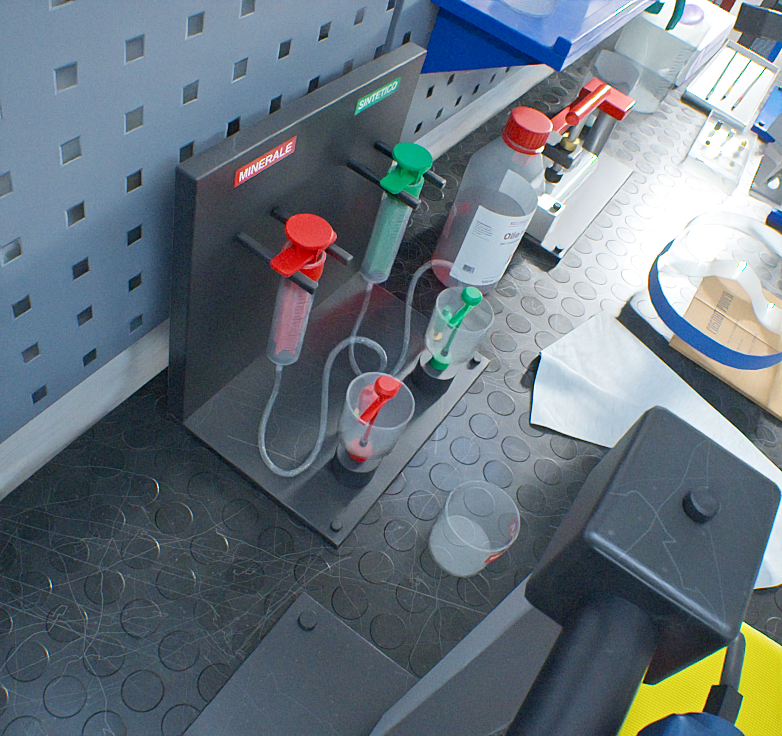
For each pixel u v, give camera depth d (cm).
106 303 41.7
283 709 41.3
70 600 42.9
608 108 80.6
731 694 16.9
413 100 62.5
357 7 45.4
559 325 68.7
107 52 30.3
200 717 39.9
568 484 57.7
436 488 54.5
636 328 71.3
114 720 39.5
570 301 71.3
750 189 73.2
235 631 44.4
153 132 36.2
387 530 51.3
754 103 113.1
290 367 57.0
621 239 79.9
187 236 38.3
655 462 18.5
